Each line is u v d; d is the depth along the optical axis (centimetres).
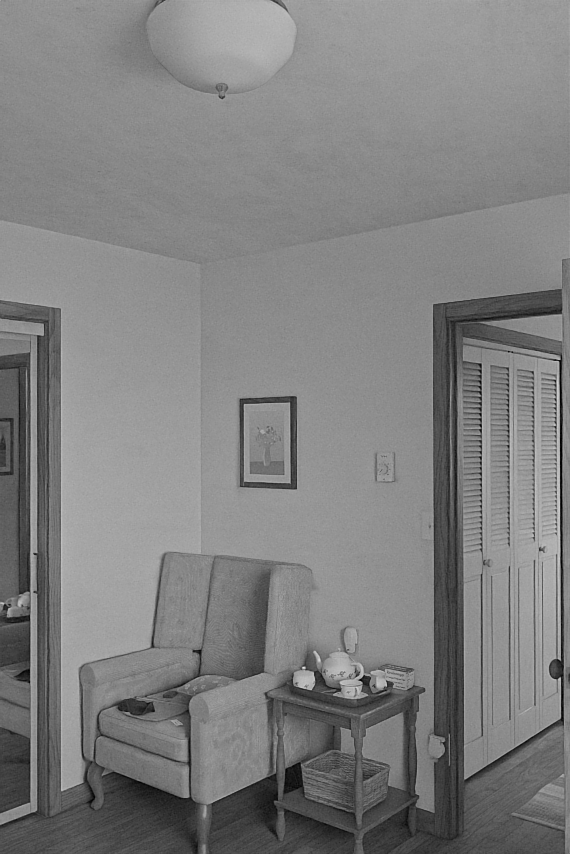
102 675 358.0
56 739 353.9
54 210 323.6
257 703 333.6
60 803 355.2
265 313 394.1
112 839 331.7
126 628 384.7
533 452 446.0
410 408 343.6
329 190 298.5
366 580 357.1
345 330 364.6
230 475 408.1
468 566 388.9
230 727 322.6
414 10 173.5
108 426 377.6
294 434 380.1
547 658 457.4
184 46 166.6
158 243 378.2
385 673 327.7
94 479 371.5
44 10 173.2
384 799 330.9
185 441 413.4
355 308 361.3
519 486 433.9
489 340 400.4
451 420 332.8
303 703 318.5
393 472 346.9
